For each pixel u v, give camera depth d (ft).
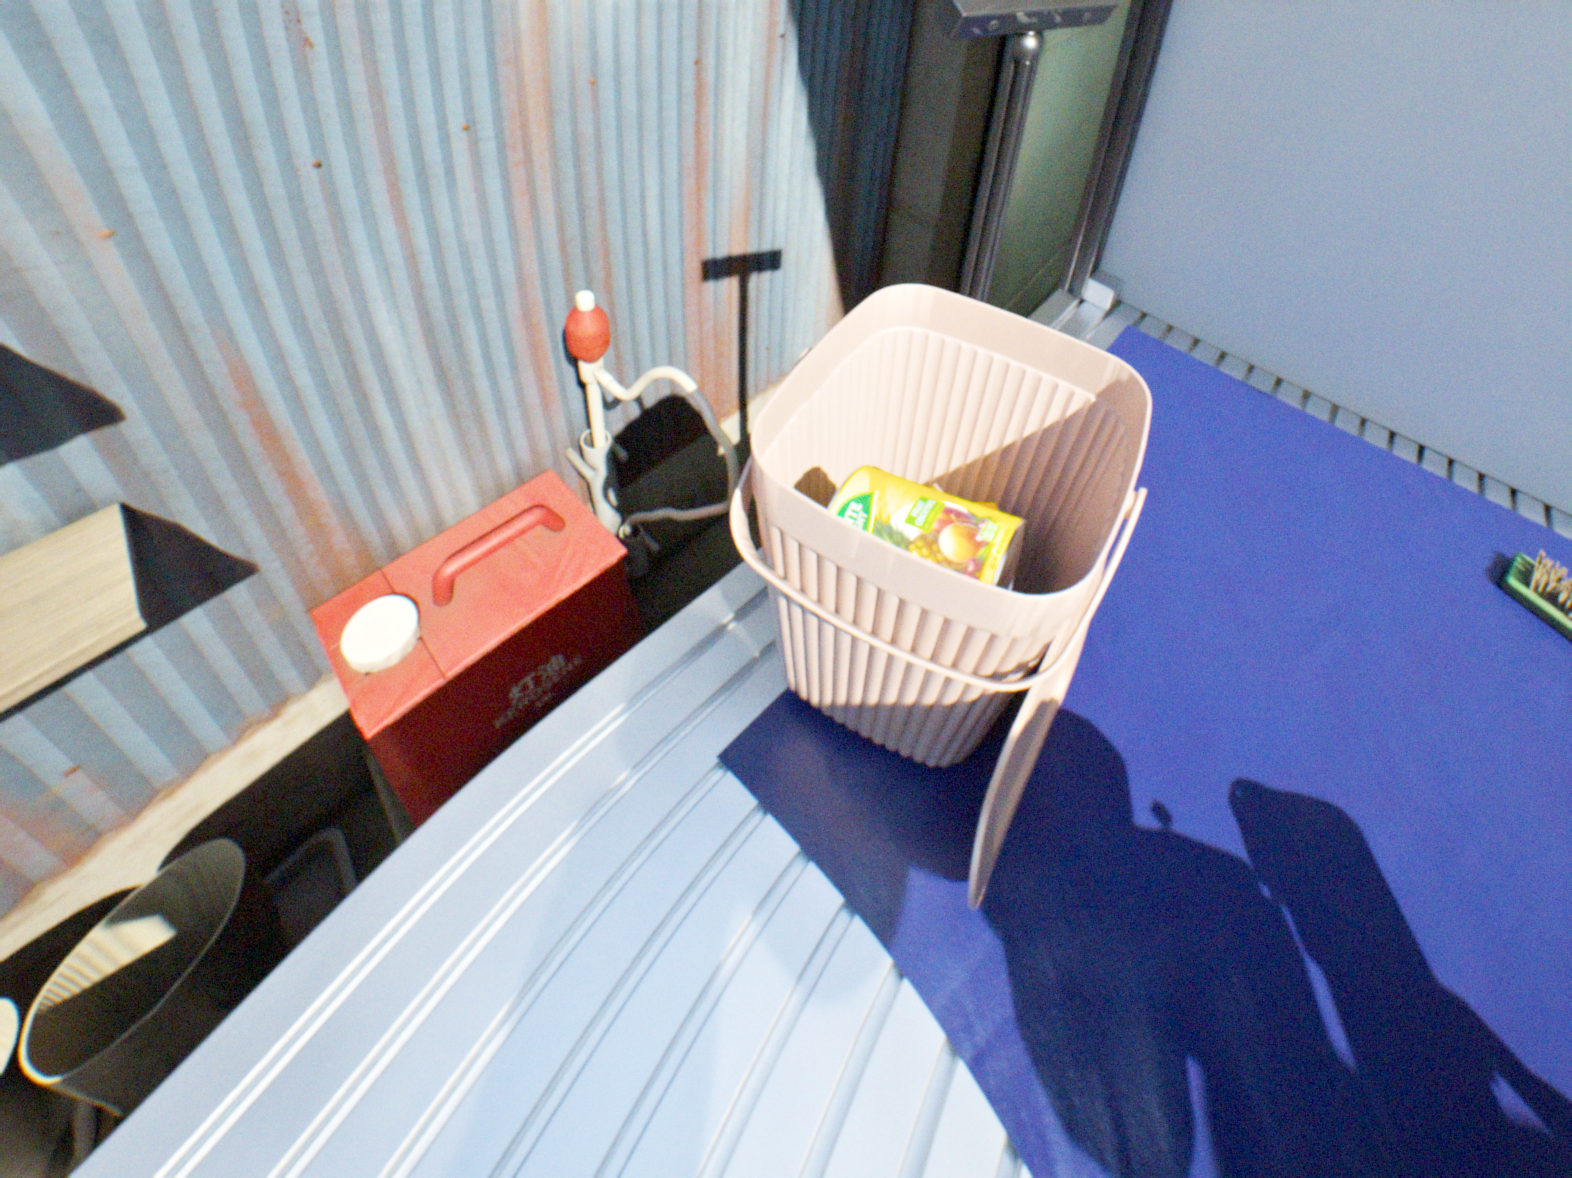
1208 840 1.429
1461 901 1.390
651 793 1.393
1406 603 2.025
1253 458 2.593
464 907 1.199
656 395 3.791
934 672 1.227
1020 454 1.771
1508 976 1.314
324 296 2.177
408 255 2.407
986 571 1.172
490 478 2.994
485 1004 1.115
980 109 4.830
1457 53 2.330
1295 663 1.837
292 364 2.148
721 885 1.271
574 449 3.404
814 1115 1.063
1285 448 2.649
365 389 2.406
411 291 2.440
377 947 1.167
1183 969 1.245
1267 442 2.674
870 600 1.195
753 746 1.519
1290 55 2.702
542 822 1.314
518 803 1.349
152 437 1.857
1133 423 1.526
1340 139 2.660
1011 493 1.820
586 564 2.809
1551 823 1.533
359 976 1.151
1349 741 1.642
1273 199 2.879
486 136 2.539
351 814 2.859
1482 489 2.506
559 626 2.694
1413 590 2.069
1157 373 2.994
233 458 2.058
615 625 3.013
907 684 1.290
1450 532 2.288
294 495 2.243
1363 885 1.387
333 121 2.051
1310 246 2.828
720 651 1.730
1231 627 1.943
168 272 1.783
